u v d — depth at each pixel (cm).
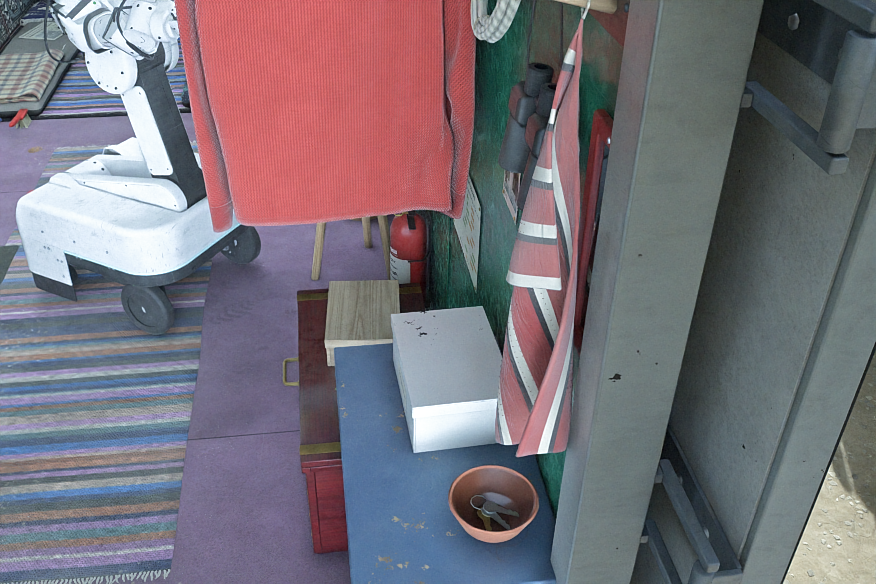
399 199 160.1
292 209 155.8
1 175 350.1
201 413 235.9
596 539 108.3
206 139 145.7
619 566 112.3
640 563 130.8
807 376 81.6
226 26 135.3
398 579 117.1
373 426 141.8
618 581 114.2
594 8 82.7
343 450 137.1
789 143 81.5
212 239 263.1
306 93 144.1
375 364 155.0
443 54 143.6
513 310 104.7
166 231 244.6
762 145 86.6
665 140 77.2
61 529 201.3
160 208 252.6
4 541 197.9
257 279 290.8
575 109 86.9
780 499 91.0
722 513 101.1
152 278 250.7
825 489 217.2
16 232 312.6
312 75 142.6
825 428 85.5
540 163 92.0
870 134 69.1
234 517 206.1
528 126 104.6
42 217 254.9
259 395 242.5
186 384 245.2
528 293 102.1
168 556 195.9
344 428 141.3
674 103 75.3
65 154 366.6
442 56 143.7
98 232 246.7
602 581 113.6
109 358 254.1
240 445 226.1
